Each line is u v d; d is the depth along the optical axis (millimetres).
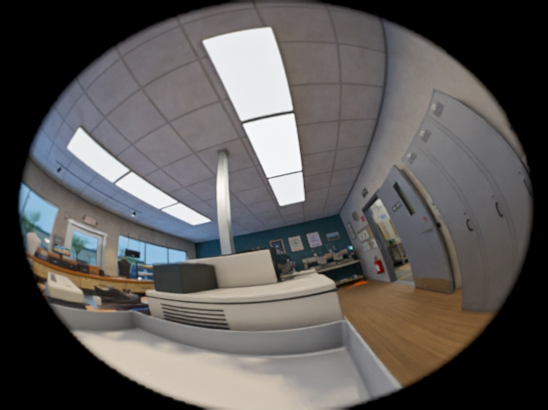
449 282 712
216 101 1080
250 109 1241
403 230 1748
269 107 1254
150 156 1464
